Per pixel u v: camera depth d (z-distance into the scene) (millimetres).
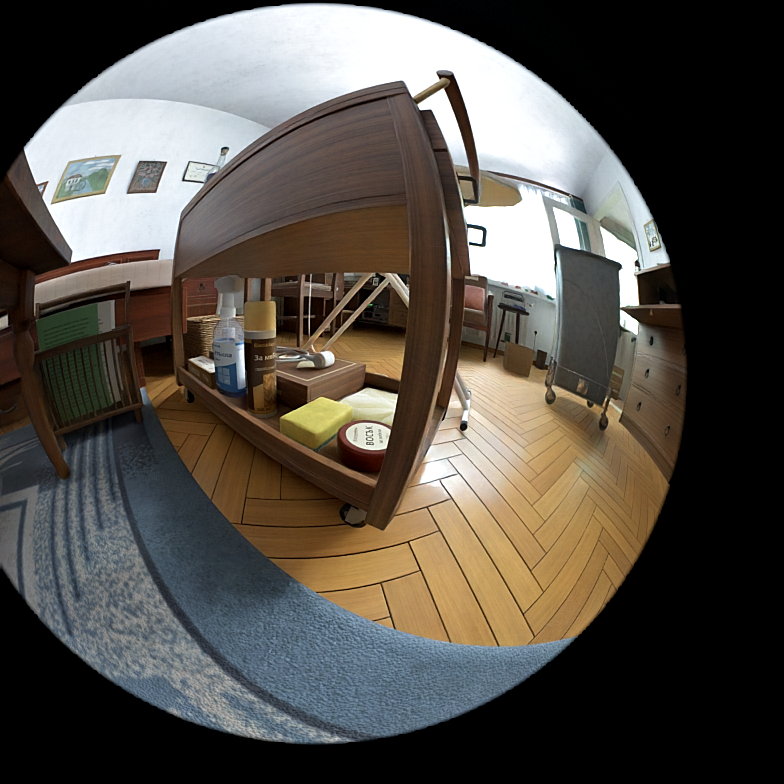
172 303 516
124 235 816
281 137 170
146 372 887
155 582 108
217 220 300
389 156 112
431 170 95
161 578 120
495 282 1837
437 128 78
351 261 409
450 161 96
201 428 510
